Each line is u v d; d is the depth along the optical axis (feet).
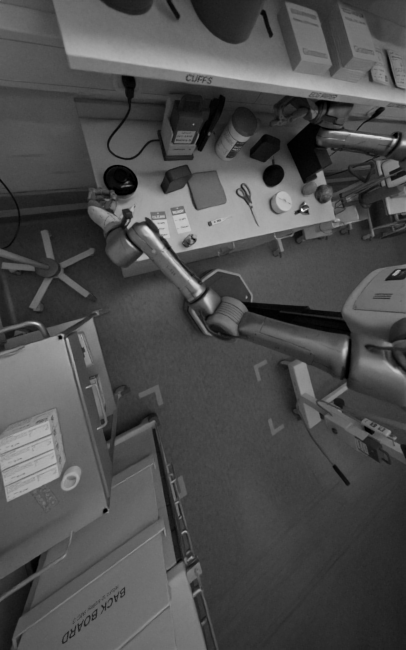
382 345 1.185
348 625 6.454
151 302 5.224
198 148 2.720
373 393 1.131
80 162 3.061
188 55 1.196
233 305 1.722
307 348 1.337
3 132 2.264
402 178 3.176
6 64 1.526
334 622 6.278
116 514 2.694
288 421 6.382
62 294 4.542
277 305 3.781
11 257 2.588
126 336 4.933
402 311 1.412
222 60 1.285
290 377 6.574
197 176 2.679
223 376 5.741
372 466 7.525
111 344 4.799
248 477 5.718
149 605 1.850
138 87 1.927
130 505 2.761
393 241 9.435
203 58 1.233
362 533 7.035
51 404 2.008
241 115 2.385
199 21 1.249
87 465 2.065
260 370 6.195
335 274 7.807
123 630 1.750
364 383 1.131
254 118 2.453
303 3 1.641
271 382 6.295
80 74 1.722
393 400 1.082
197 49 1.224
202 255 4.243
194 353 5.502
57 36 1.451
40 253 4.468
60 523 1.945
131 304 5.045
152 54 1.113
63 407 2.040
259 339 1.544
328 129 2.258
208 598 5.029
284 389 6.445
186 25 1.212
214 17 1.203
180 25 1.196
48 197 3.625
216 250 3.955
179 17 1.157
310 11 1.523
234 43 1.329
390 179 3.307
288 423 6.375
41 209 4.117
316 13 1.548
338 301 7.722
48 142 2.553
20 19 1.375
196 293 1.675
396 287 1.597
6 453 1.697
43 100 2.038
